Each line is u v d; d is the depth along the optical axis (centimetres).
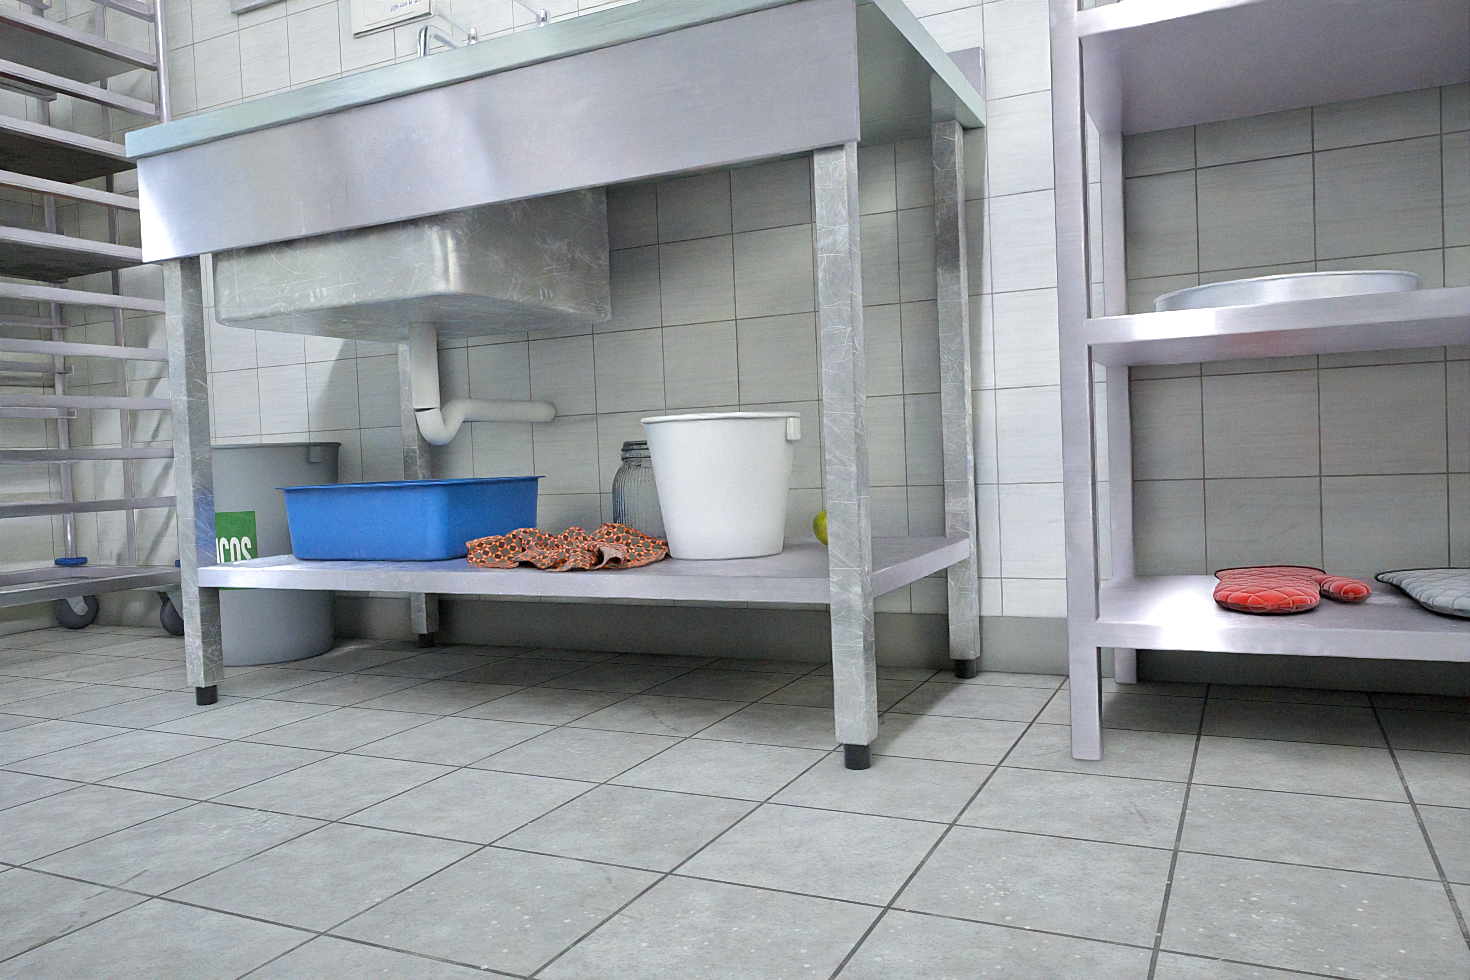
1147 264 158.1
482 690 172.1
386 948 81.3
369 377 225.7
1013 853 95.0
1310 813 101.9
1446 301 104.7
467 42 199.8
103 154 231.0
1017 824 102.2
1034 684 160.6
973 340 169.8
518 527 177.5
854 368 119.0
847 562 120.1
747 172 185.5
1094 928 79.8
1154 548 159.6
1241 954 74.9
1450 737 124.8
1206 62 127.9
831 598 121.2
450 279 147.0
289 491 172.1
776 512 148.4
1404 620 113.1
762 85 120.0
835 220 118.9
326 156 149.0
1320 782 110.7
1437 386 143.1
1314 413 149.6
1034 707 146.7
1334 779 111.5
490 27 207.8
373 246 151.0
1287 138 149.4
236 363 243.0
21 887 96.5
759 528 146.5
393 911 88.0
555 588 138.0
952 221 163.4
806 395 182.7
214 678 169.9
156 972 78.9
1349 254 146.8
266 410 239.5
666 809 110.6
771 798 112.7
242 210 156.7
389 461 224.4
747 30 120.4
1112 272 156.4
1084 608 121.0
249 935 84.5
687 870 94.1
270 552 201.5
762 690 164.0
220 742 145.6
